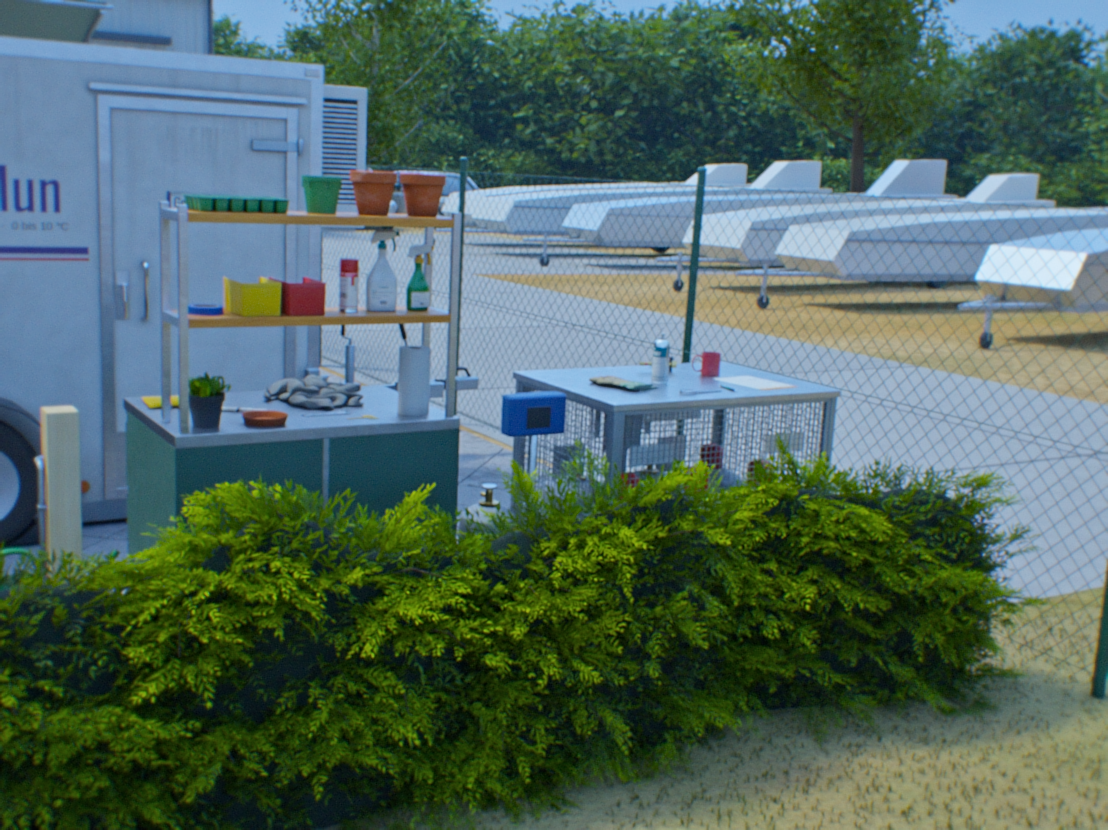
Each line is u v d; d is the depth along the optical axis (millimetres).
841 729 4225
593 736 3851
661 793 3727
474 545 3611
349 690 3394
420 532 3389
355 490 4283
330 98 6657
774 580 4055
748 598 4120
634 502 3852
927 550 4246
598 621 3648
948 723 4314
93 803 2991
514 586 3647
